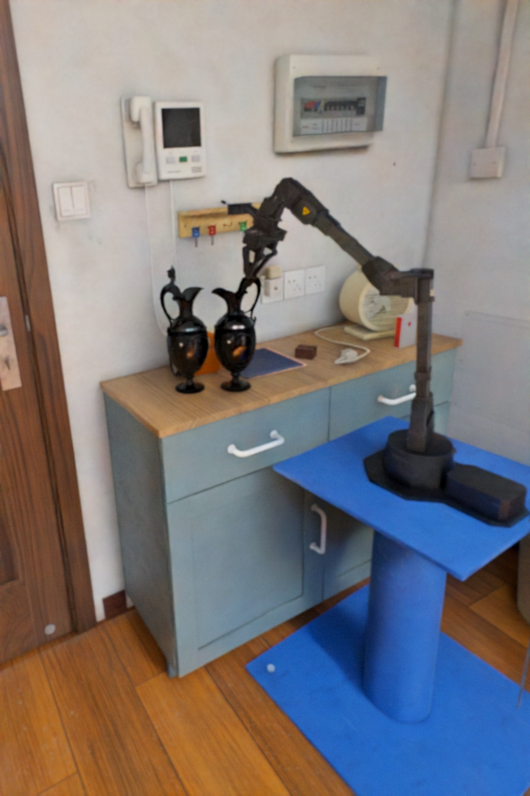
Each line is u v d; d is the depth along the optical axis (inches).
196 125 51.34
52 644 61.08
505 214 62.95
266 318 63.24
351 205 64.63
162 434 43.18
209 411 45.72
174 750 48.90
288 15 53.86
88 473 57.43
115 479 58.16
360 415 54.75
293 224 61.30
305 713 50.73
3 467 52.77
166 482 45.14
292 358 56.69
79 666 58.02
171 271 46.22
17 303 48.84
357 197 64.73
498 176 62.22
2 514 54.48
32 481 54.52
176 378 54.11
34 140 45.78
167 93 50.15
